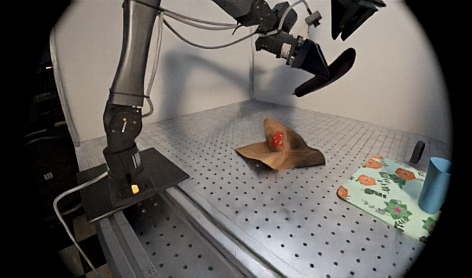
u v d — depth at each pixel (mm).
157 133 719
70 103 594
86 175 376
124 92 305
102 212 281
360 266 238
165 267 248
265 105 1100
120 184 322
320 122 808
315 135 676
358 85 787
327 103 914
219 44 968
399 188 381
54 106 1457
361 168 463
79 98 611
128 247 234
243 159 532
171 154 560
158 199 380
